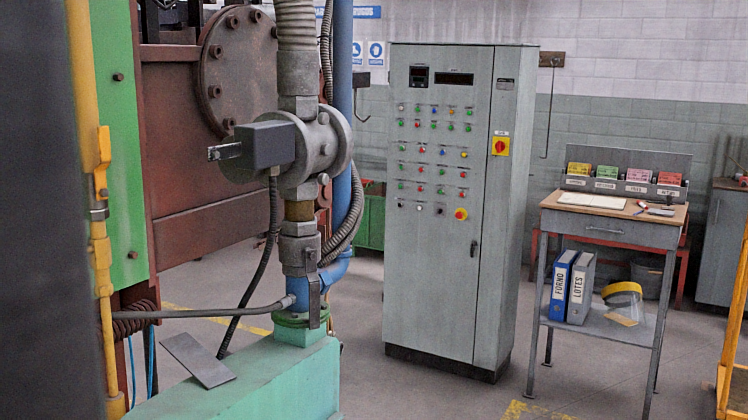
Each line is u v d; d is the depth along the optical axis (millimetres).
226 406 1044
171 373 3493
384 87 5708
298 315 1270
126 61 1088
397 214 3469
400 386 3413
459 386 3427
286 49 1145
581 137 4980
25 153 250
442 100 3199
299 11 1127
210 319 4187
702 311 4502
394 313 3621
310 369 1256
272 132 1023
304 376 1239
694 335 4114
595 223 2967
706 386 3484
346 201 1380
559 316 3233
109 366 1075
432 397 3313
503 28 5083
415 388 3397
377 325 4155
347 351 3791
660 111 4669
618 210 2961
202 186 1338
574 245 5194
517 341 3972
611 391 3412
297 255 1236
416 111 3277
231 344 3846
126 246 1145
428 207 3369
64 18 270
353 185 1412
